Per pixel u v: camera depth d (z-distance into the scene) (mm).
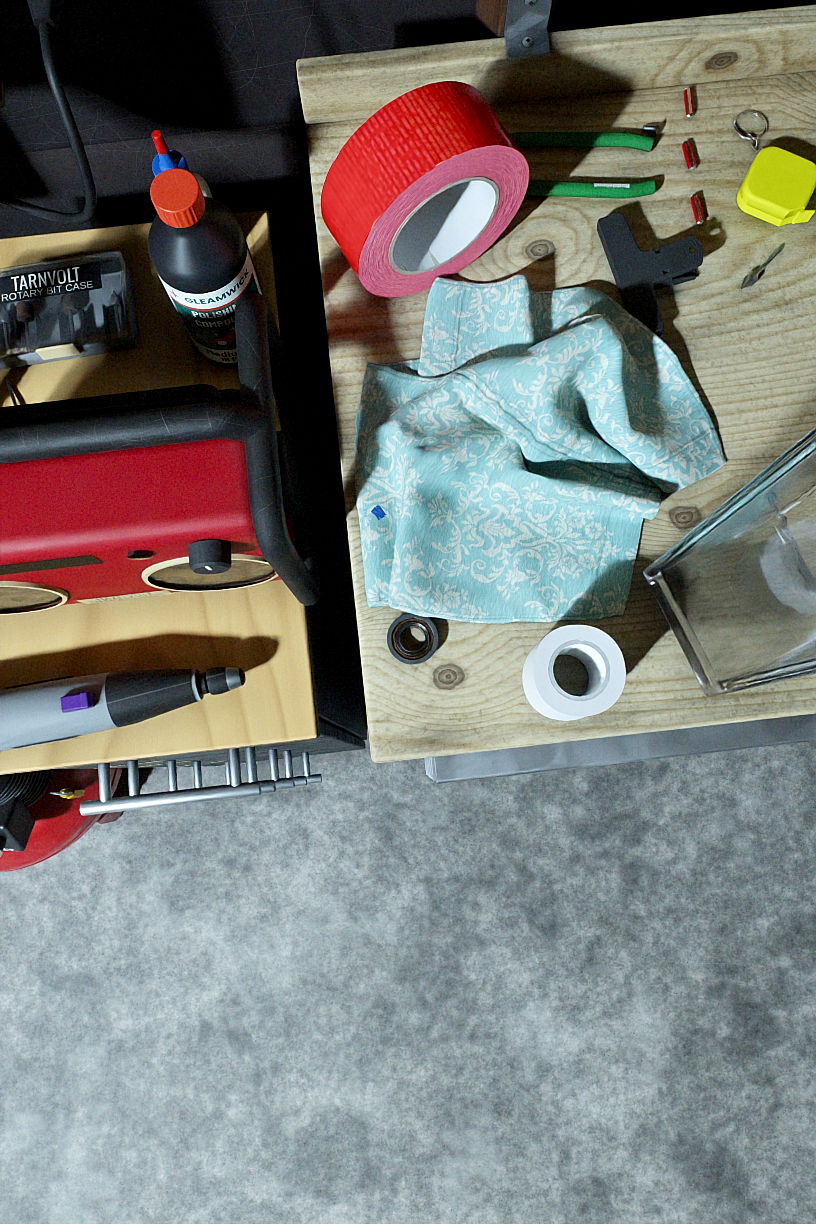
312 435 982
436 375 596
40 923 1447
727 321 606
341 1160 1378
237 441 533
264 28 675
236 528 527
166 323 729
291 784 907
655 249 596
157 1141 1386
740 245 616
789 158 608
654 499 553
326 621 885
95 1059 1409
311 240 950
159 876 1459
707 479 585
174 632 682
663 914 1440
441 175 499
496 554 575
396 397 592
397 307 610
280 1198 1369
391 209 503
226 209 592
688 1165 1372
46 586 598
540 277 613
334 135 635
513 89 624
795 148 630
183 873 1460
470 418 575
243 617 683
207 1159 1380
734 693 559
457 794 1478
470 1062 1402
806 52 621
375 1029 1413
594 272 614
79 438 493
